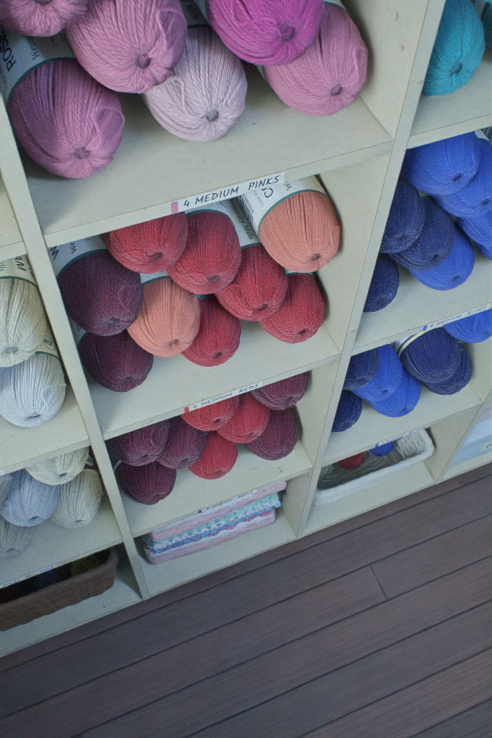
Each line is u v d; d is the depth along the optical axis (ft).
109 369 2.800
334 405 3.533
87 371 2.891
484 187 2.758
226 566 4.958
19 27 1.568
